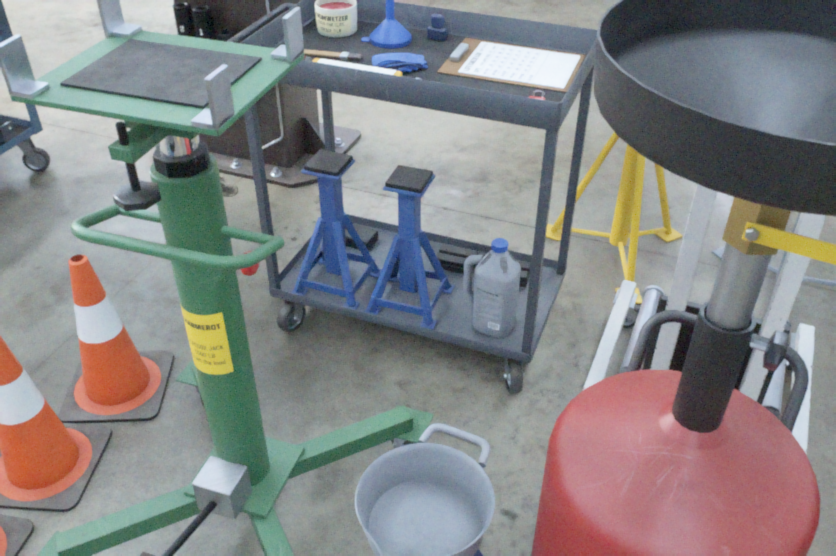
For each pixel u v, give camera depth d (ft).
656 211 9.854
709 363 3.435
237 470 5.584
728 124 2.239
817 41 3.269
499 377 7.611
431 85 5.849
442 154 10.941
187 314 4.839
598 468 3.801
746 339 3.349
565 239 7.835
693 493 3.605
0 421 6.184
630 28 3.122
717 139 2.285
